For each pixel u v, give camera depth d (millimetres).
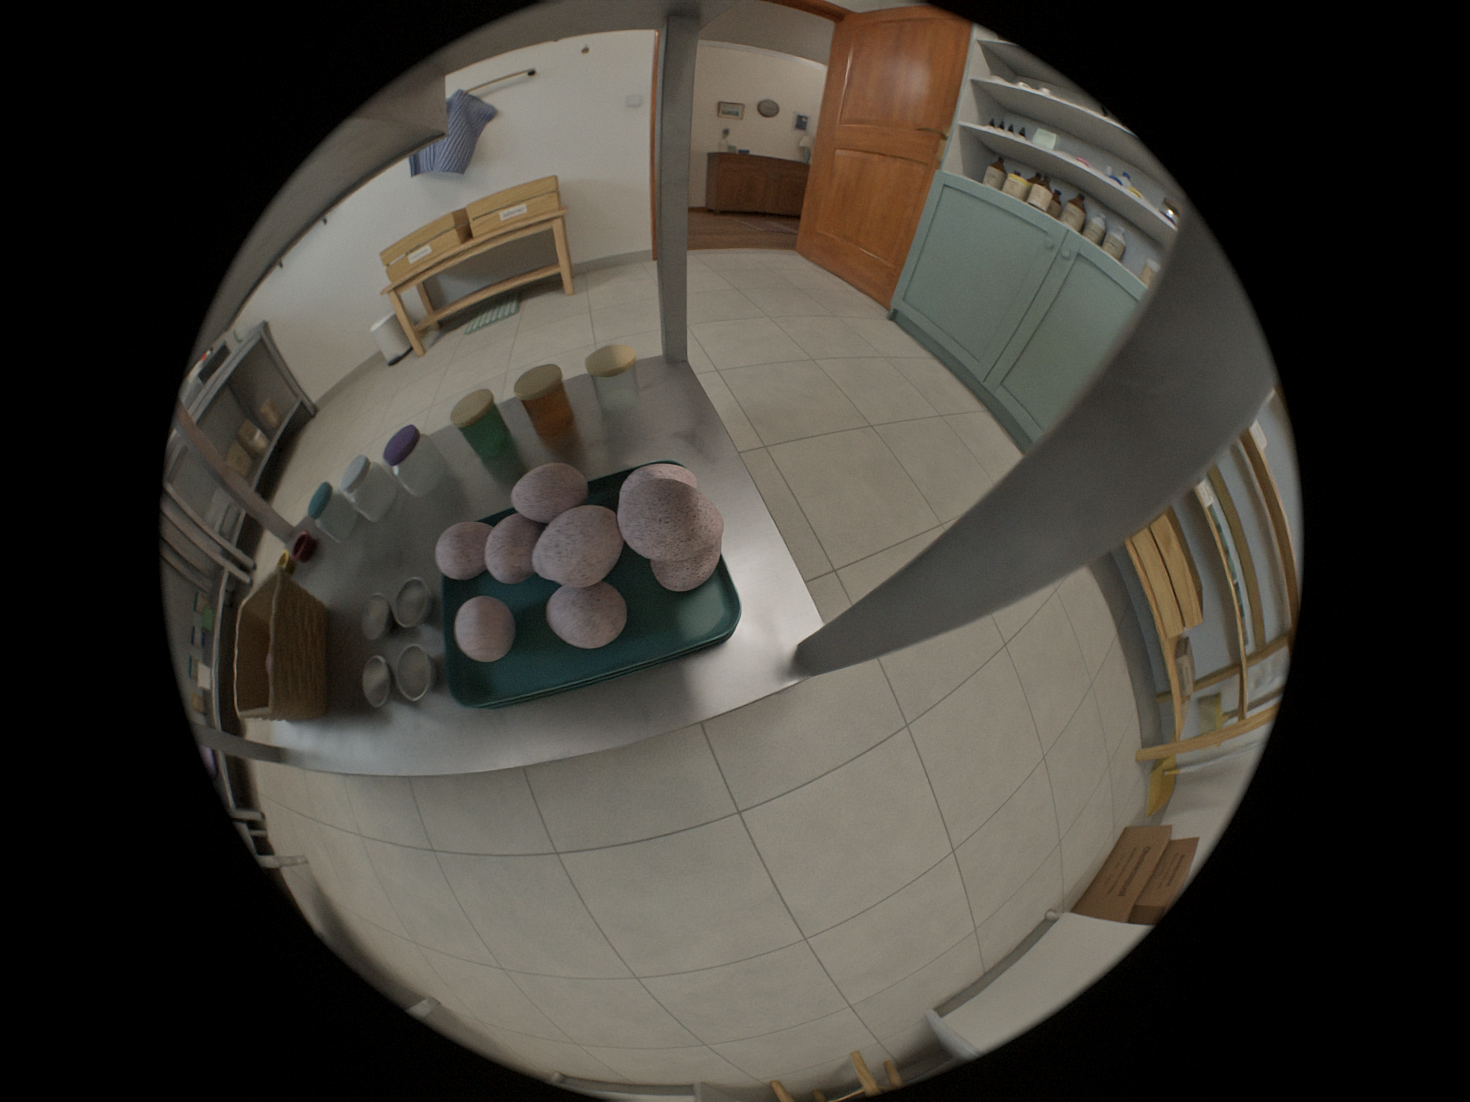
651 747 451
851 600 591
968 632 571
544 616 283
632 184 980
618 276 1297
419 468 405
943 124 344
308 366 610
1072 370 557
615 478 342
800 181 2266
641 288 1200
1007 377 813
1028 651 551
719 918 303
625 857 352
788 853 374
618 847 360
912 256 906
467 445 430
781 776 442
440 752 228
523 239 1010
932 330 1028
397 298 669
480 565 269
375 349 947
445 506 375
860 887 332
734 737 469
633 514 206
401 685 232
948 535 114
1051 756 422
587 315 1057
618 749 443
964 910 260
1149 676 482
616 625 243
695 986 202
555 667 262
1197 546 305
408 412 785
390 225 443
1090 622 590
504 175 625
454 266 911
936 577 127
